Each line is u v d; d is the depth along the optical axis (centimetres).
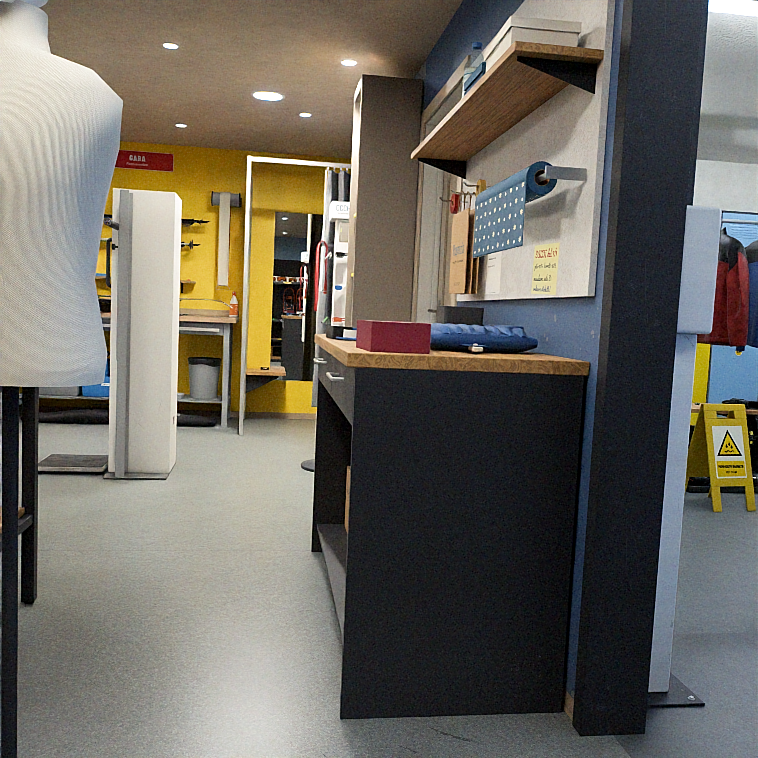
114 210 432.2
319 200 691.5
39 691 196.2
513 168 250.1
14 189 120.5
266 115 551.0
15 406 135.7
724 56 457.0
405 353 188.7
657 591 206.3
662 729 191.9
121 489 410.9
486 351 215.2
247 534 340.2
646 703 188.5
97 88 125.0
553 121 215.5
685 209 178.2
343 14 357.1
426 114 400.9
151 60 438.1
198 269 681.8
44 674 205.2
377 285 420.4
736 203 749.3
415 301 416.7
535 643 195.0
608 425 180.4
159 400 445.4
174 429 469.8
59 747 172.1
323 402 314.4
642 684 187.9
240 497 405.6
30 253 123.8
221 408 696.0
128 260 435.2
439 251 414.2
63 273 127.2
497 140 269.1
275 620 247.8
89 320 131.0
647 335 179.7
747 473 431.5
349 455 318.0
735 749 184.3
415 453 185.9
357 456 183.9
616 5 182.3
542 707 196.9
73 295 128.5
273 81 467.6
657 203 177.1
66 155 122.8
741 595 291.5
